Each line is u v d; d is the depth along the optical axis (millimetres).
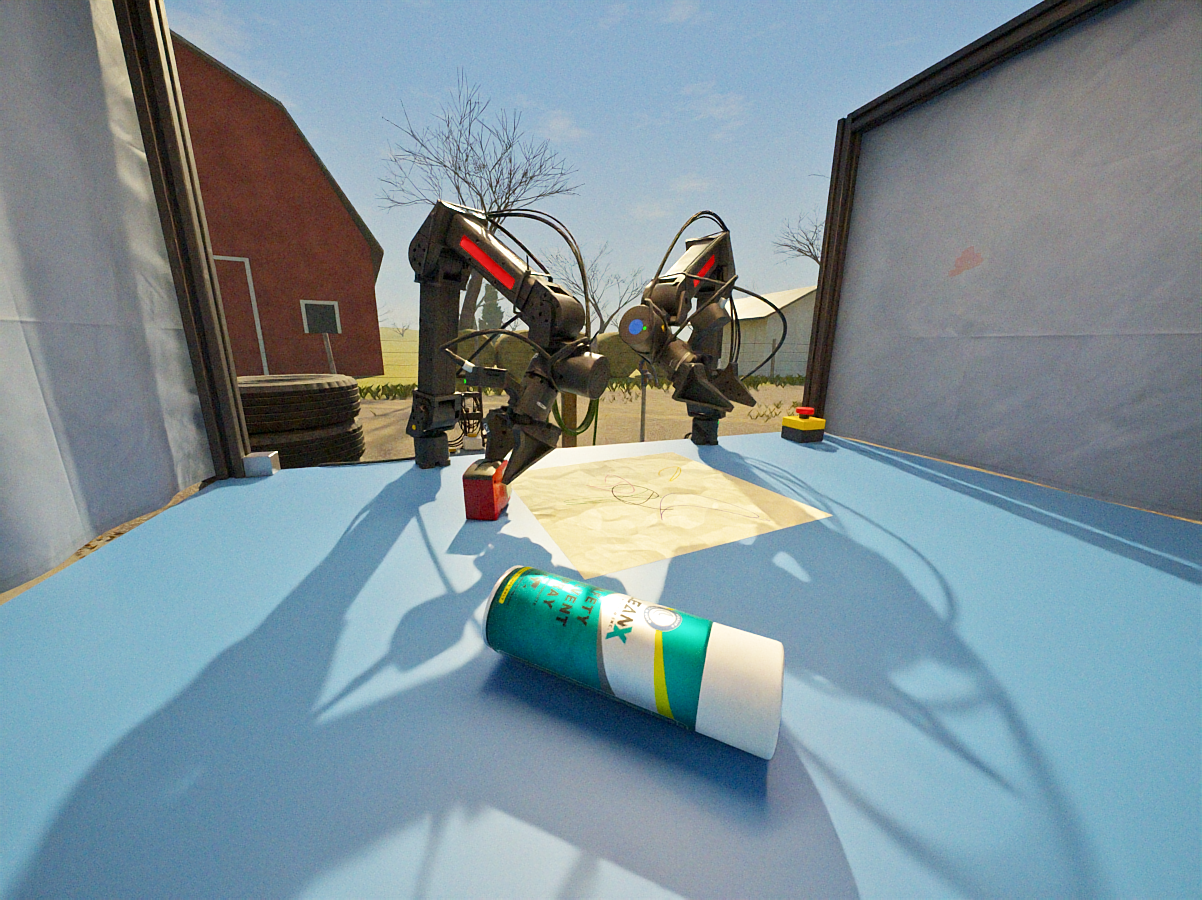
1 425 380
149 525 517
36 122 437
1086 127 623
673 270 728
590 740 240
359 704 263
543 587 278
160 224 616
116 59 554
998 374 746
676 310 659
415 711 258
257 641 318
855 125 912
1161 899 173
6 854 185
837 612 357
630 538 490
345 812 203
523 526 521
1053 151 659
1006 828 198
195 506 578
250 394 1709
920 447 877
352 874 179
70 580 397
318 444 1900
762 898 172
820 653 309
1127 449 599
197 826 196
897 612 358
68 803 206
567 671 253
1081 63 623
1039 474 698
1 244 402
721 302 600
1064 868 183
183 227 605
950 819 201
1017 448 725
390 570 418
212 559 437
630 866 182
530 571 295
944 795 212
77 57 502
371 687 276
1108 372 612
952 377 812
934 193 821
